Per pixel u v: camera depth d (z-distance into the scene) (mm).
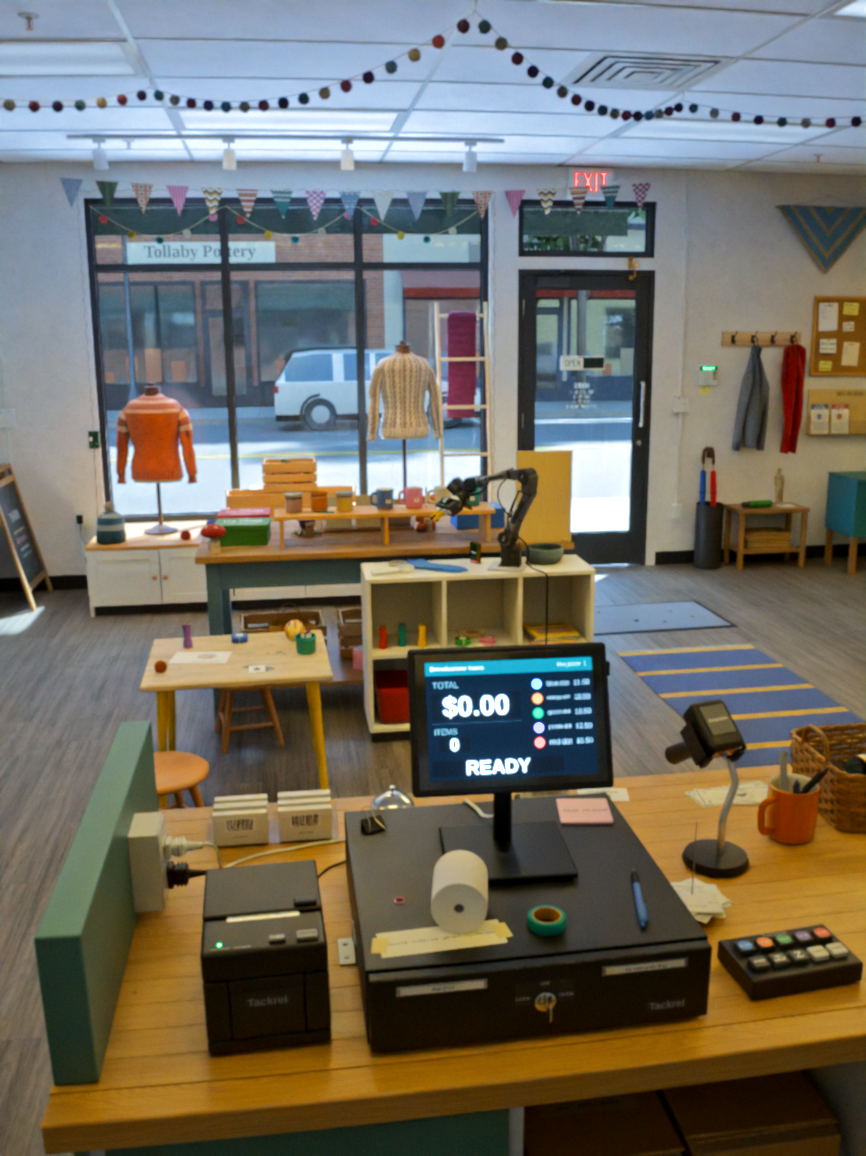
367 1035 1170
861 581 7149
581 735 1321
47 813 3763
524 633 4602
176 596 6429
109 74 4296
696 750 1534
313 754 4297
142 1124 1063
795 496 7757
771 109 5113
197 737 4483
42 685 5153
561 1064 1142
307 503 6819
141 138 5676
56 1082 1103
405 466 6909
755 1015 1219
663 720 4636
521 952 1182
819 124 5453
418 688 1312
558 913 1237
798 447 7672
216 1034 1147
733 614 6350
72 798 3888
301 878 1282
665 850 1621
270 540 4785
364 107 5079
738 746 1531
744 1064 1162
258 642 4077
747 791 1821
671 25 3696
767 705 4791
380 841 1447
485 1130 1160
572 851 1414
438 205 6957
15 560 6443
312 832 1656
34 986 2744
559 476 4627
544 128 5647
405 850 1421
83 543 7039
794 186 7223
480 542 4700
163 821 1454
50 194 6520
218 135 5739
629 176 7039
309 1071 1135
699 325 7349
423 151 6341
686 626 6080
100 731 4552
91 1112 1068
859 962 1269
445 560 4576
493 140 5961
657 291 7249
